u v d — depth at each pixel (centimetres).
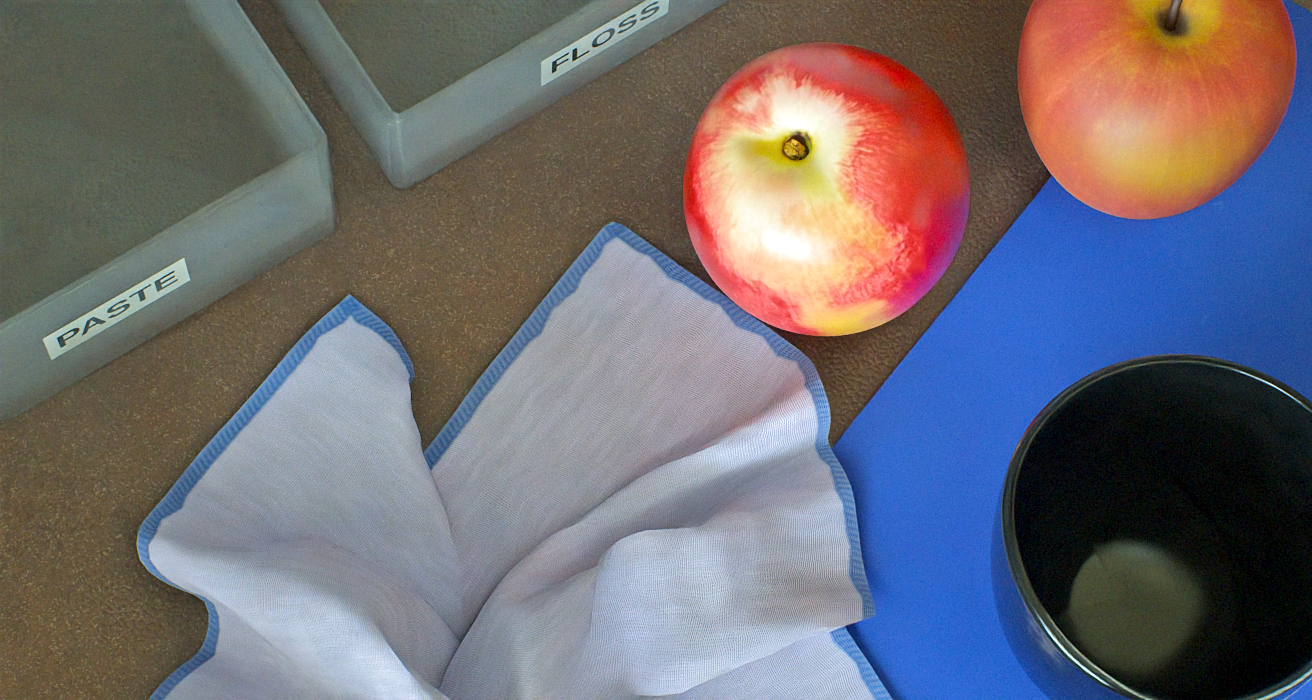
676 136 81.1
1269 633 74.5
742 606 75.5
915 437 78.4
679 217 80.4
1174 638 76.3
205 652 76.1
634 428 78.4
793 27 82.2
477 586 77.0
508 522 77.5
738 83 75.4
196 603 76.7
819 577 76.6
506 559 77.2
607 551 74.6
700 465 76.4
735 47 81.9
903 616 76.9
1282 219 80.6
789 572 76.4
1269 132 76.4
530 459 78.0
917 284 75.6
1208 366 71.1
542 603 73.8
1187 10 75.9
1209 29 75.5
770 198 73.9
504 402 78.3
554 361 78.8
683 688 75.4
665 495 76.5
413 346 79.0
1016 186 81.0
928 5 82.5
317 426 77.9
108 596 76.7
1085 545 76.7
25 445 77.8
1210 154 75.4
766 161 74.3
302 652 73.2
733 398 78.7
